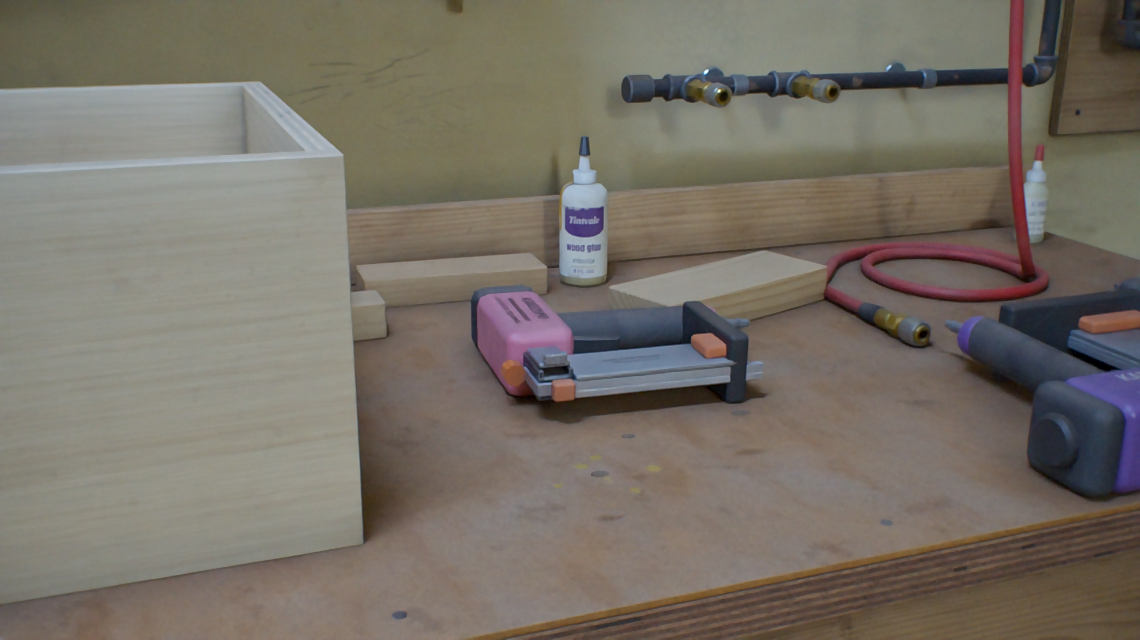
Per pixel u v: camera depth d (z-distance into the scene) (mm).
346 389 709
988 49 1587
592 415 954
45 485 661
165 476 684
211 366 675
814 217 1506
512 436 911
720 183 1498
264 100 897
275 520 717
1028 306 1021
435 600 681
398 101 1319
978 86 1599
